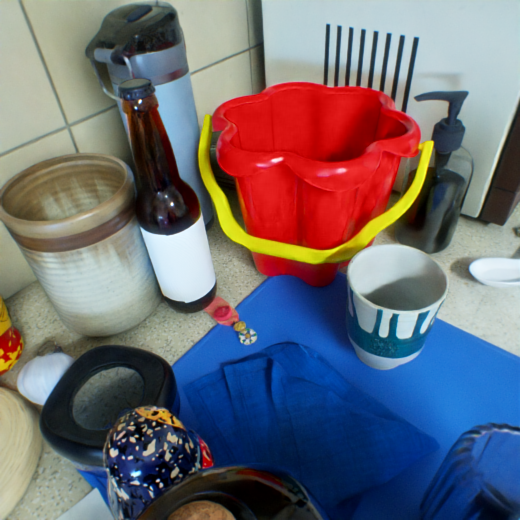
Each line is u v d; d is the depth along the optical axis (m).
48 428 0.318
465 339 0.418
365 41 0.500
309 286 0.480
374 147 0.364
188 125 0.456
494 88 0.442
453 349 0.410
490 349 0.408
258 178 0.386
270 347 0.420
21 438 0.350
